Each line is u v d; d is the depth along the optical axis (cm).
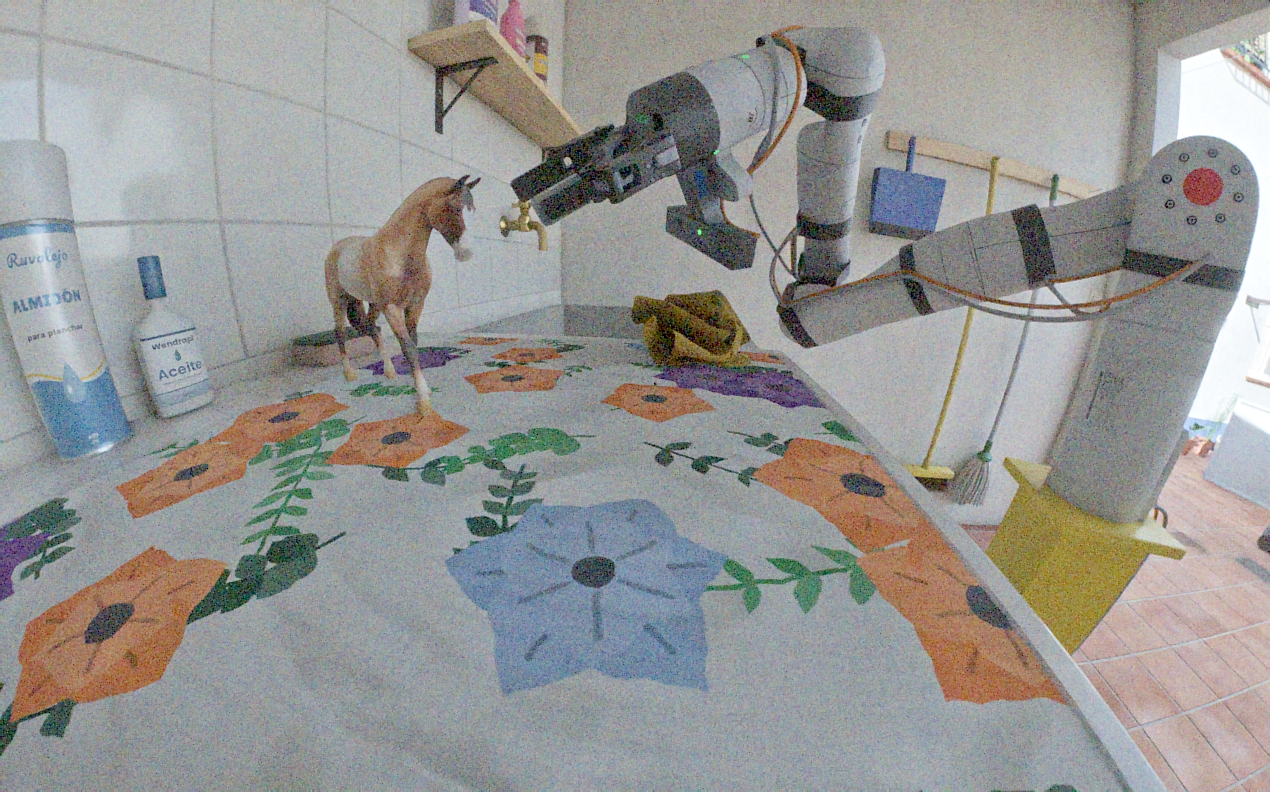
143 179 18.3
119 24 11.6
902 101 90.5
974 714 6.4
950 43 78.6
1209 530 104.7
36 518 8.9
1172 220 13.7
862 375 127.4
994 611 9.2
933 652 8.3
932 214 97.8
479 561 12.0
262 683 6.7
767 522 14.5
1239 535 93.8
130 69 14.0
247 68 23.7
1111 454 20.3
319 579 10.3
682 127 23.8
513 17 56.9
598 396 28.4
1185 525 113.5
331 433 20.6
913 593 10.4
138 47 13.8
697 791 5.9
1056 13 62.4
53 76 9.1
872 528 13.8
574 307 127.5
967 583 10.5
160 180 19.7
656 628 9.9
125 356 19.8
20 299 9.8
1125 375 19.0
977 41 75.7
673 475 17.9
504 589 10.9
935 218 98.2
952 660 7.9
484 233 78.4
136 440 17.6
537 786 5.9
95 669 5.1
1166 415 16.5
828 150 31.0
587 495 16.1
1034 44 69.9
